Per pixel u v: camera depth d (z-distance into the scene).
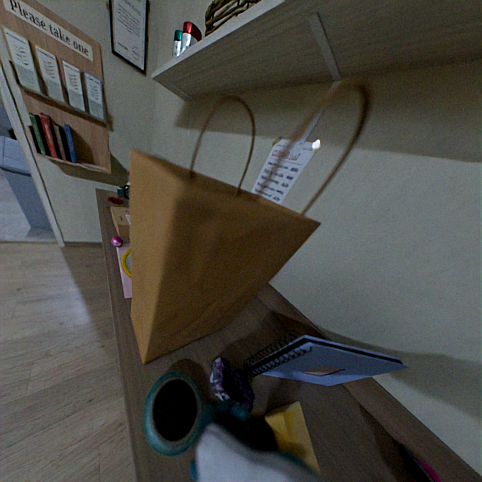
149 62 1.073
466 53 0.214
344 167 0.344
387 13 0.207
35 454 0.644
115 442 0.737
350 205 0.344
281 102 0.437
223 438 0.121
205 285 0.171
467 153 0.230
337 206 0.362
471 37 0.198
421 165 0.263
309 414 0.303
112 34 0.926
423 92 0.254
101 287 1.405
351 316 0.365
